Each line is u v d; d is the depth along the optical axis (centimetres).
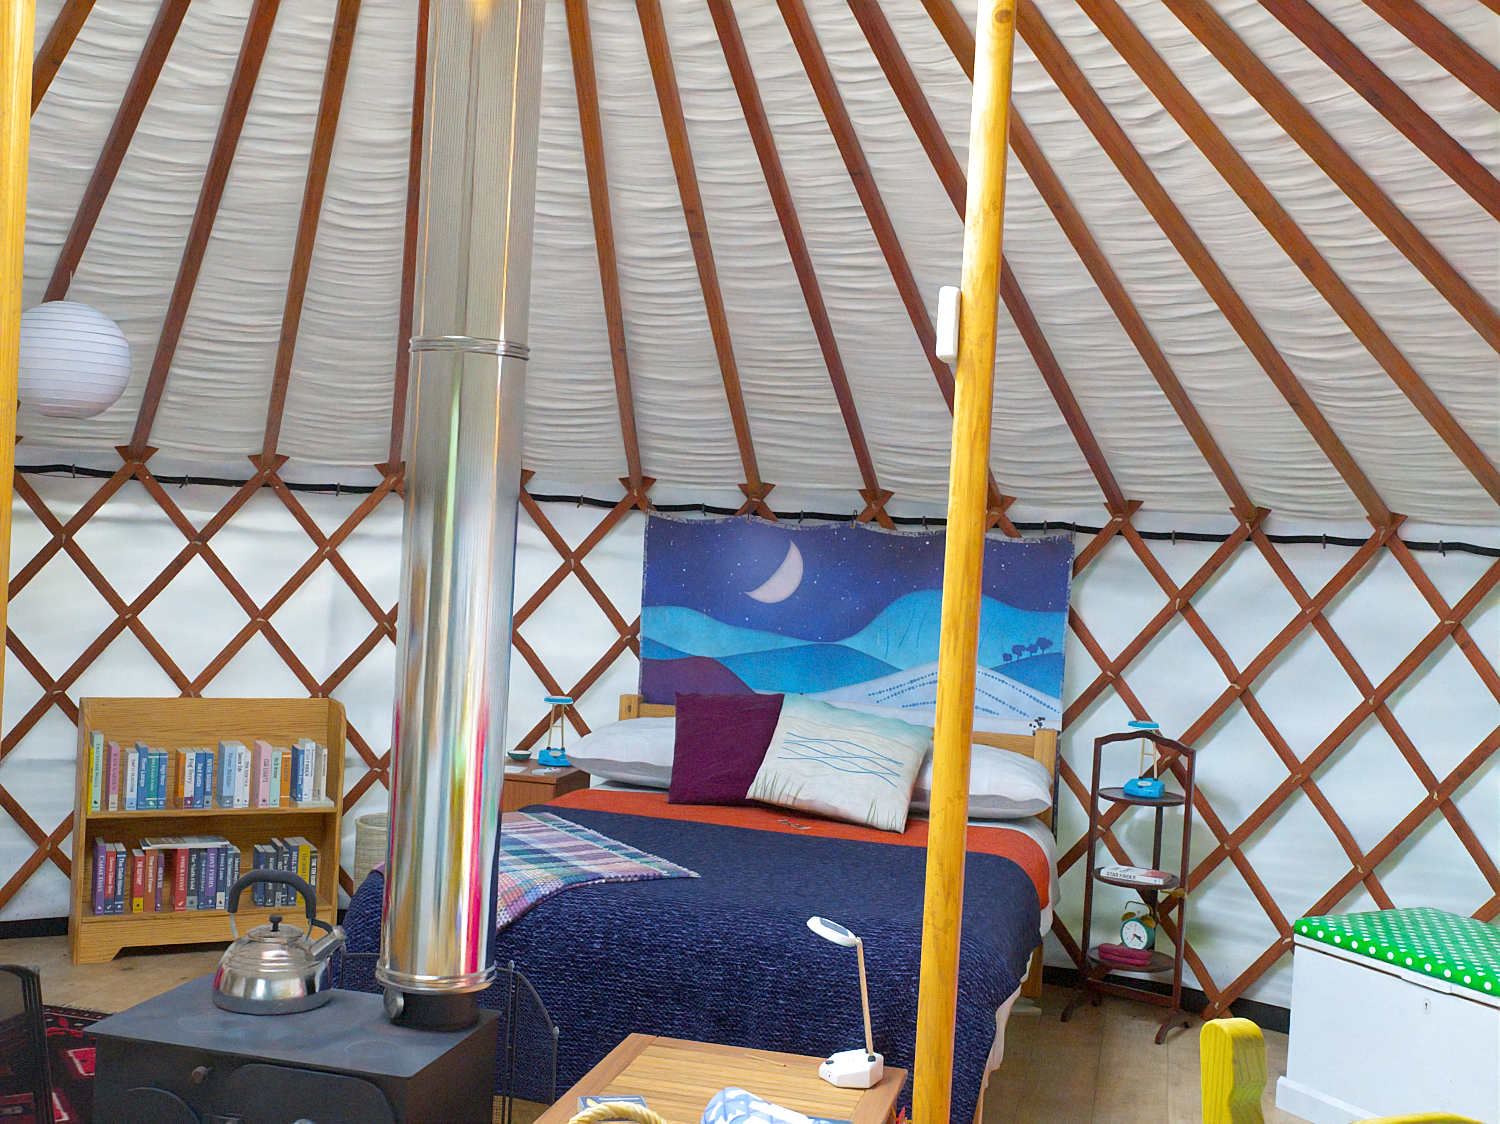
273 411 530.3
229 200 434.2
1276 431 471.1
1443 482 463.8
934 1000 262.8
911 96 378.1
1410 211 357.6
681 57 387.7
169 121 401.4
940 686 262.1
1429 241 365.9
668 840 441.8
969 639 261.0
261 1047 272.2
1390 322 402.2
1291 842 516.5
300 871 549.1
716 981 363.9
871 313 473.0
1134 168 376.9
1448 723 485.7
